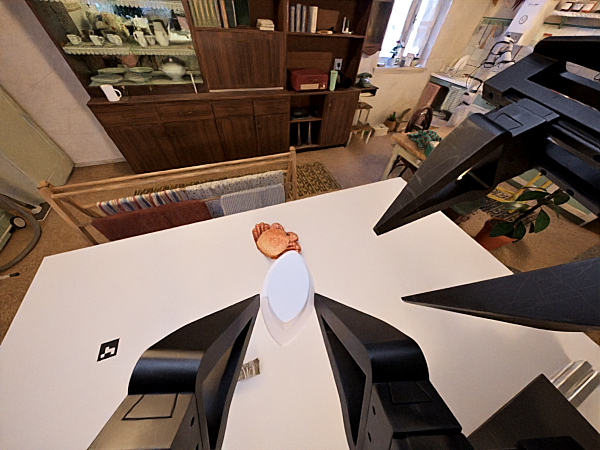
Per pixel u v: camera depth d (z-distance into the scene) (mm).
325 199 852
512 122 90
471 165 96
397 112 3505
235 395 415
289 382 435
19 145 1667
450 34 2829
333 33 2086
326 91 2300
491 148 90
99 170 2267
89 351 447
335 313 95
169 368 57
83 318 490
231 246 660
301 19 1906
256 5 1872
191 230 693
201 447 61
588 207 86
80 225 812
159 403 53
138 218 884
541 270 65
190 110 1911
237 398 412
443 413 52
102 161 2331
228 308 101
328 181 2423
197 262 613
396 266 653
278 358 463
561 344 527
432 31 2812
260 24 1828
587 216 2110
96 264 586
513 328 546
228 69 1913
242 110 2088
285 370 449
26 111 1822
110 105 1666
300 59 2331
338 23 2216
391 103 3315
